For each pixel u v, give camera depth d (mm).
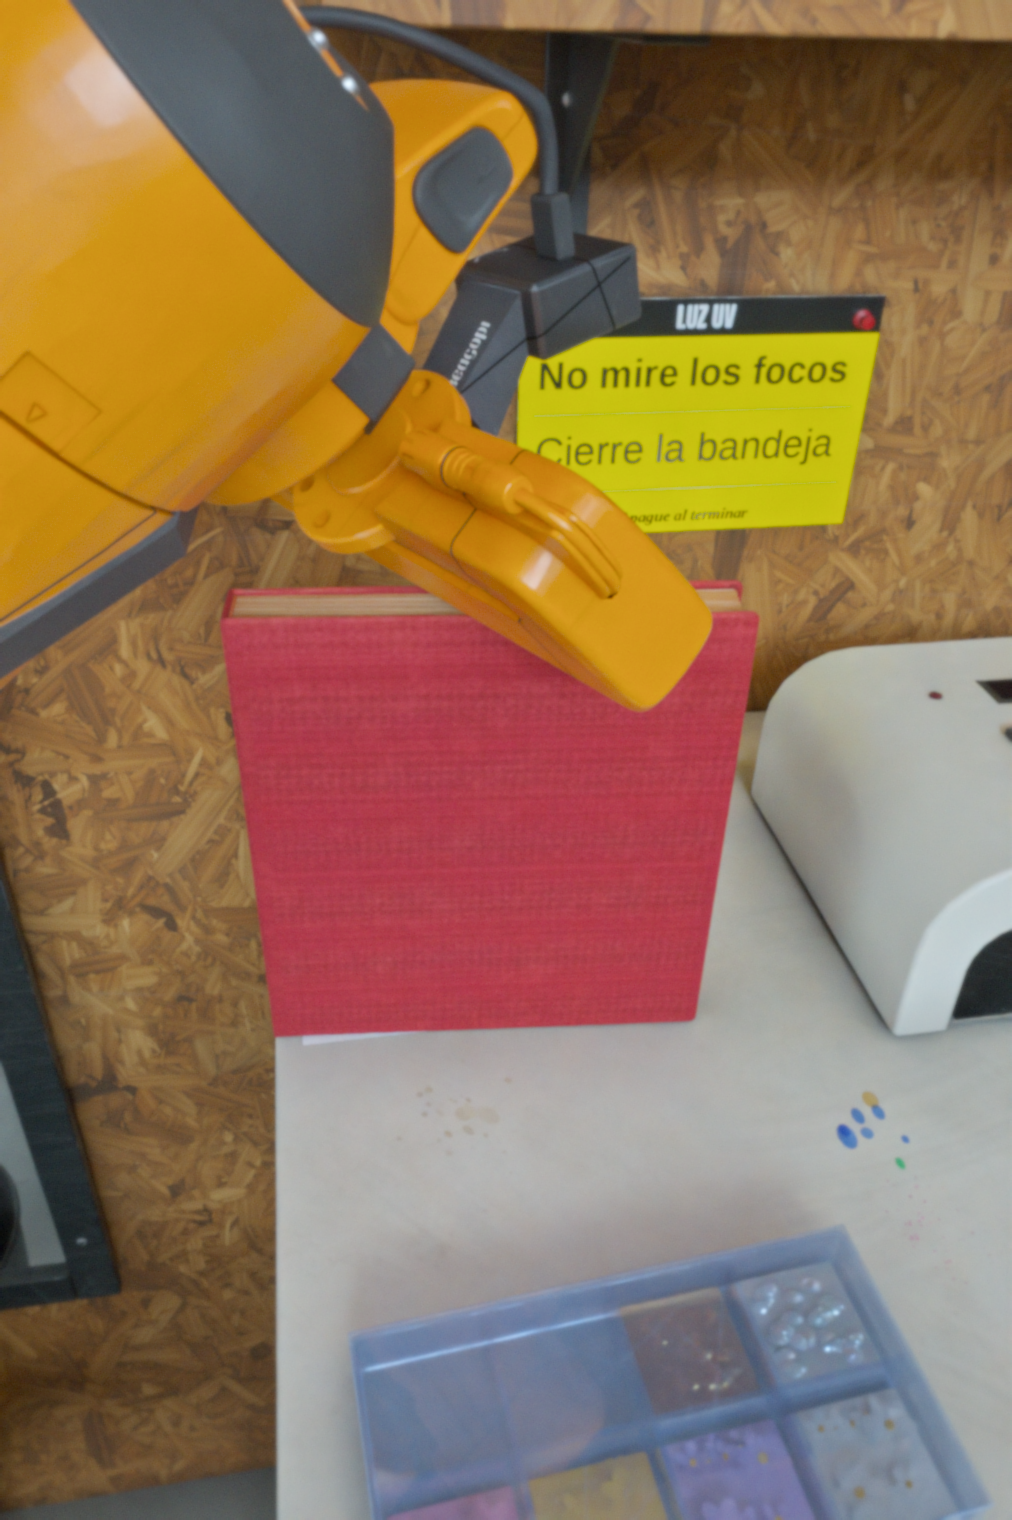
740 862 625
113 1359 1048
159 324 162
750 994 543
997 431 681
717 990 545
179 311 162
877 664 608
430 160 283
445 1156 464
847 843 547
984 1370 396
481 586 309
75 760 698
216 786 725
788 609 725
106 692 676
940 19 372
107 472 176
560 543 271
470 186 293
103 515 183
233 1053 858
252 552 644
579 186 561
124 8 143
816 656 749
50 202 149
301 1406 381
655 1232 438
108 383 165
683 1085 497
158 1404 1101
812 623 734
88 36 142
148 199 151
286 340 176
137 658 667
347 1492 360
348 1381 388
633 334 607
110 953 785
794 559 706
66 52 143
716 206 584
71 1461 1130
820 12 365
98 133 146
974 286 630
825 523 690
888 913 510
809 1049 515
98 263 154
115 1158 900
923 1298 418
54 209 149
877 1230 440
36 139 146
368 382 285
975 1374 395
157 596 648
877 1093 496
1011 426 681
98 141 147
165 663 672
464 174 291
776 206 589
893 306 628
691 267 598
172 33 147
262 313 169
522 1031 520
